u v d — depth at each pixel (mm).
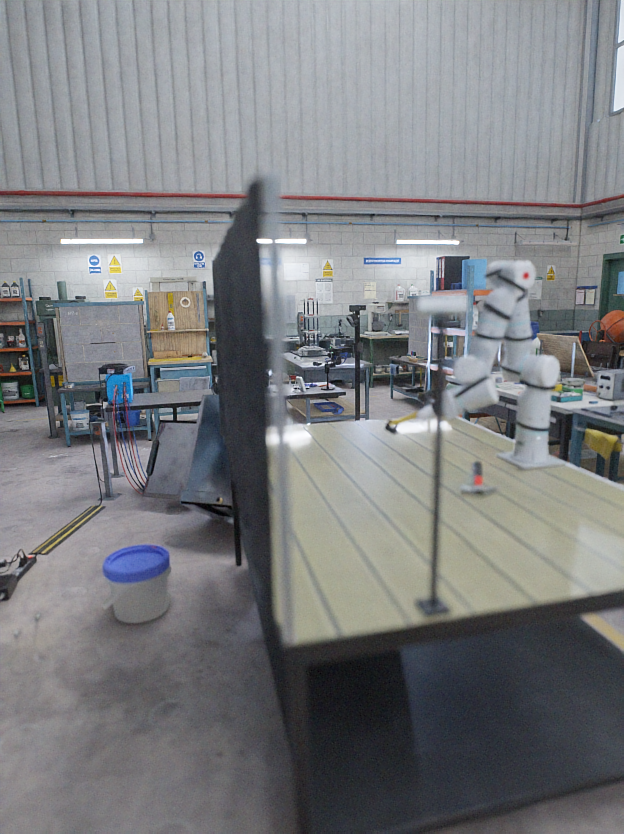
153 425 6568
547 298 10260
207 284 8691
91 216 8073
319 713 1603
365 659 1845
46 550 3215
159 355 5939
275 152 8581
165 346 6095
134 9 7710
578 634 1946
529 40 9202
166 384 8376
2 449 5597
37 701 1981
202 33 8003
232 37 8095
